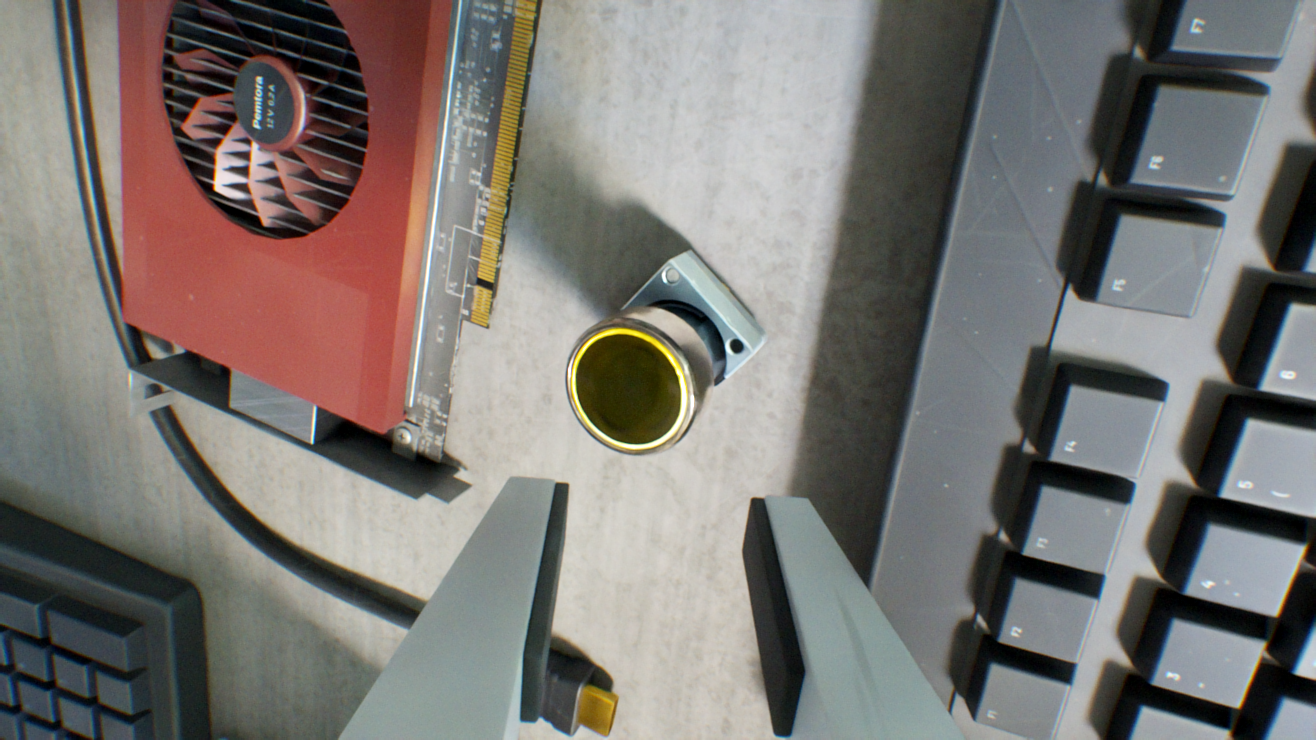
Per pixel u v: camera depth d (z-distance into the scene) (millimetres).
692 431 197
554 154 191
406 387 211
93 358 274
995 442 147
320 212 203
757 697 212
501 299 207
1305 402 130
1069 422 135
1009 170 134
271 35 204
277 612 276
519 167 195
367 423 209
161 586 283
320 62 190
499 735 70
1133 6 123
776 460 191
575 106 185
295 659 279
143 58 205
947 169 160
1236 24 113
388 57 179
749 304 183
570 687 221
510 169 193
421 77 177
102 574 285
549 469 217
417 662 77
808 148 169
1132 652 150
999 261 138
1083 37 126
